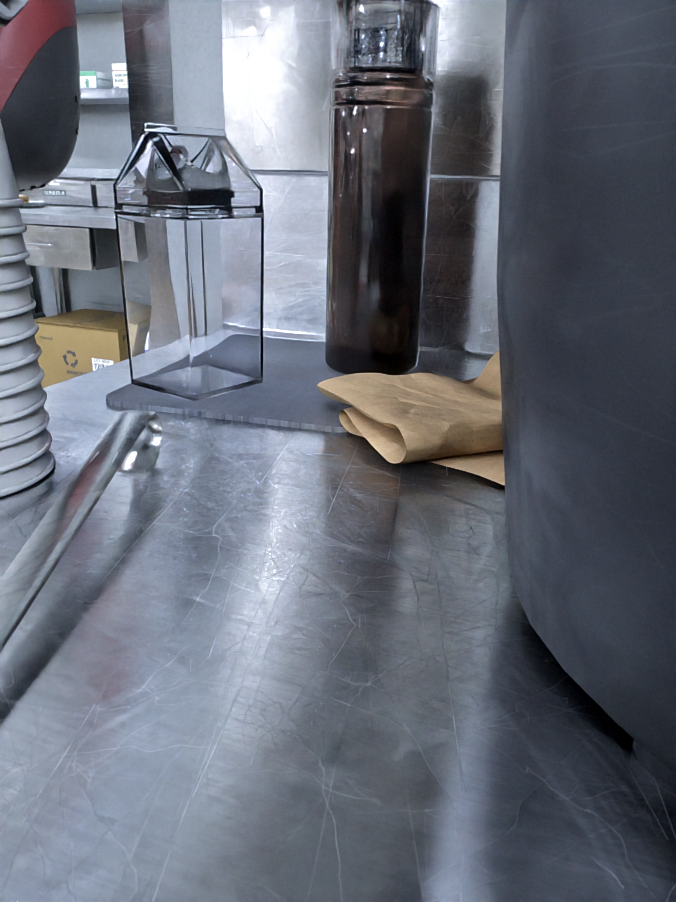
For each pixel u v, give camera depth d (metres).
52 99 0.635
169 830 0.178
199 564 0.299
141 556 0.304
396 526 0.336
